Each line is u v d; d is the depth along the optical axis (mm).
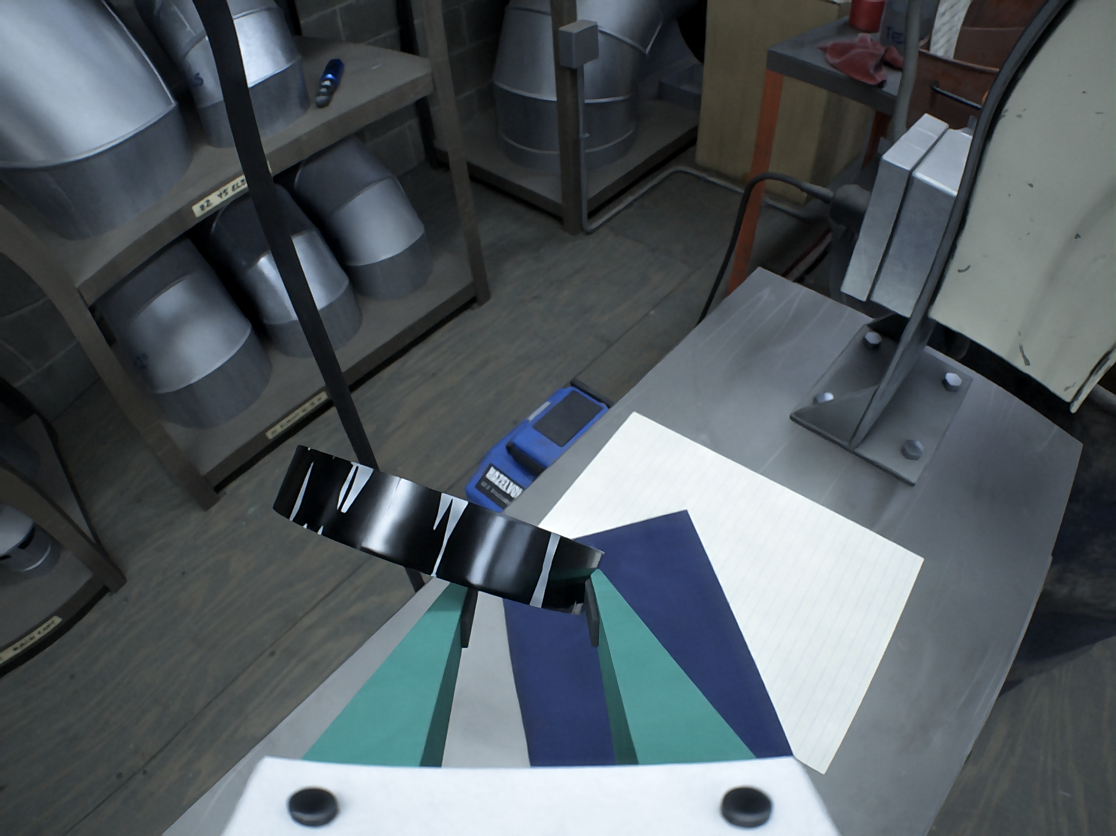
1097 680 1135
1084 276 279
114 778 1111
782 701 373
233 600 1370
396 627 415
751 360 545
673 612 410
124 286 1328
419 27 2100
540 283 1979
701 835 66
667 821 68
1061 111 248
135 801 1084
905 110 551
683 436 499
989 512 442
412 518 163
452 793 72
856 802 332
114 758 1134
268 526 1484
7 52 908
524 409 1666
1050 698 1118
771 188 2198
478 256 1805
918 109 904
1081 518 589
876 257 397
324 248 1605
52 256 919
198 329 1413
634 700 128
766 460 481
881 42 1180
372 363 1708
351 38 1925
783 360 543
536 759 352
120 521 1507
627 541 442
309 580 1393
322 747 109
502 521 168
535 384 1719
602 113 2039
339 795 70
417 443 1614
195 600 1371
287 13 1633
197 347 1416
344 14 1841
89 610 1347
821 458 480
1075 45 237
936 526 439
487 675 393
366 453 312
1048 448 472
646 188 2239
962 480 460
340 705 385
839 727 361
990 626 389
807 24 1693
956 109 853
